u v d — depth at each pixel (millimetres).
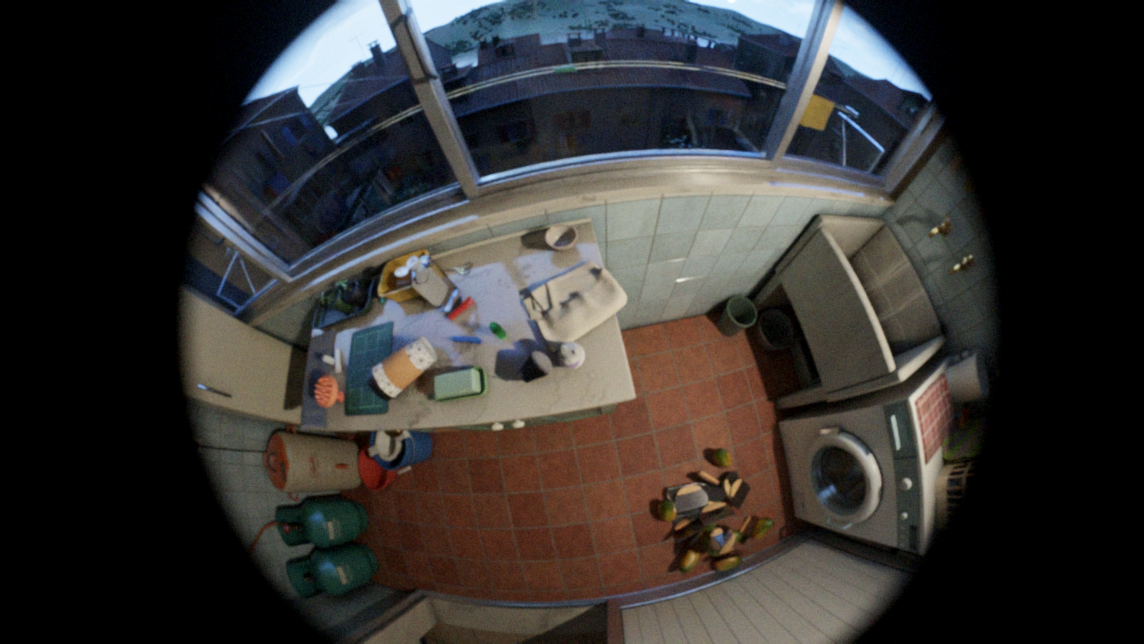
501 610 838
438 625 746
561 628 793
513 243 628
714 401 1258
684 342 1395
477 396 484
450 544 1002
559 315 521
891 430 445
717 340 1388
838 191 580
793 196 624
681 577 898
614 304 525
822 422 821
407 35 181
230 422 453
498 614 825
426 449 1167
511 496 1124
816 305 805
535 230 634
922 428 341
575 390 481
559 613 839
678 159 546
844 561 485
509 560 978
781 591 539
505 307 557
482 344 527
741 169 570
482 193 548
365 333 554
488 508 1097
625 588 896
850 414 663
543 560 981
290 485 588
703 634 480
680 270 964
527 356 512
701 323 1432
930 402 362
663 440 1204
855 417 636
